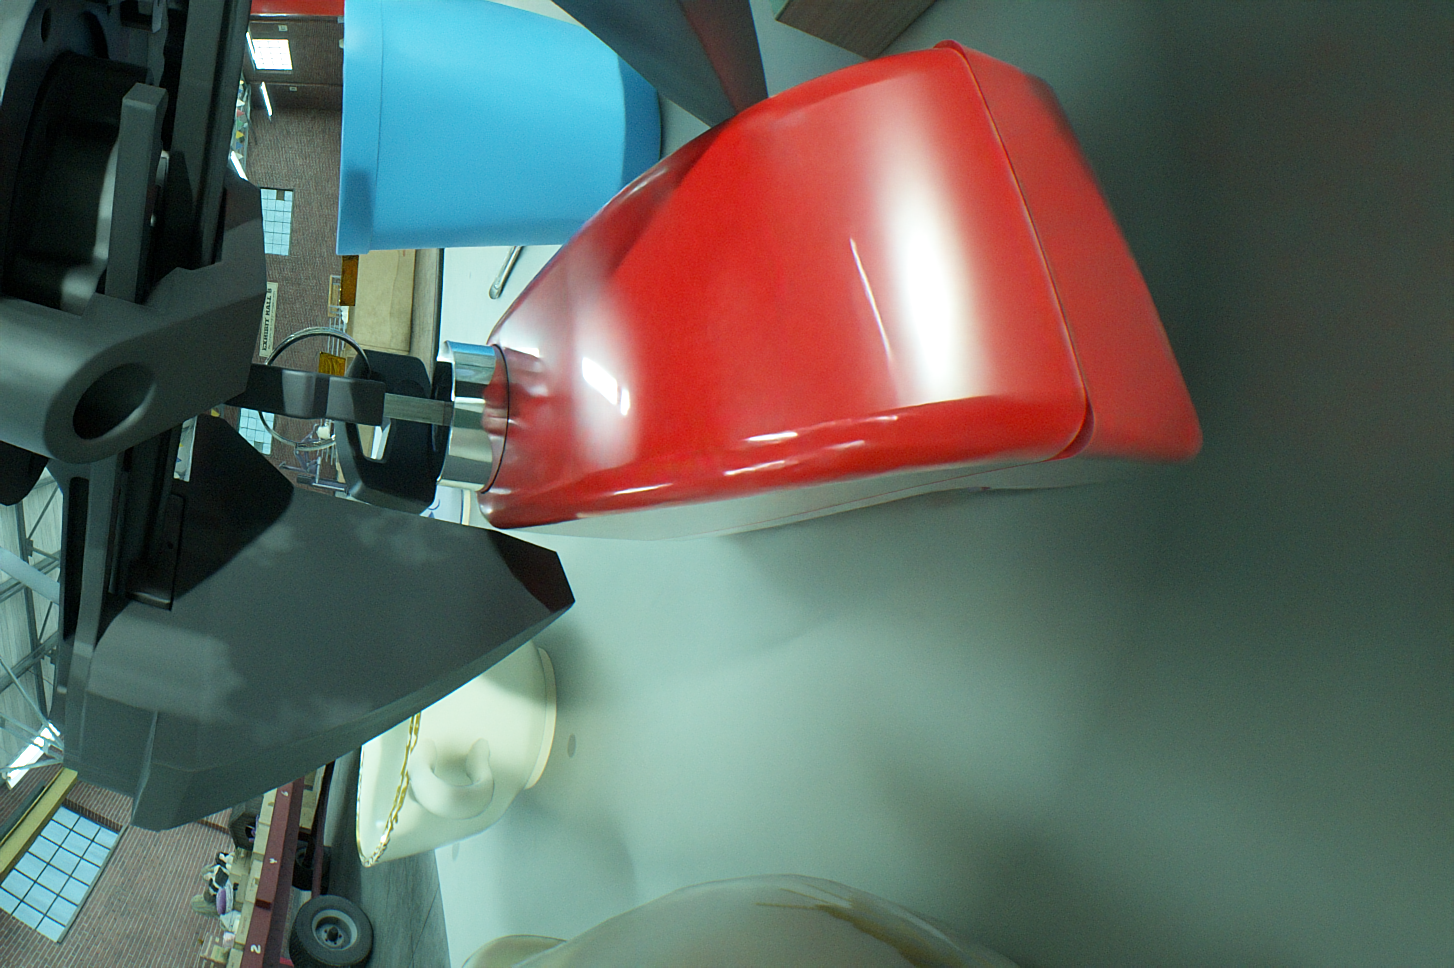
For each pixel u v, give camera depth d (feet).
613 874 0.220
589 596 0.398
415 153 0.412
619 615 0.334
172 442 0.235
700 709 0.192
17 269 0.169
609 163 0.351
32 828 10.682
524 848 0.377
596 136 0.348
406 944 5.170
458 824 0.381
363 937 6.749
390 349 1.955
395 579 0.257
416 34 0.389
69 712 0.232
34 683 29.834
